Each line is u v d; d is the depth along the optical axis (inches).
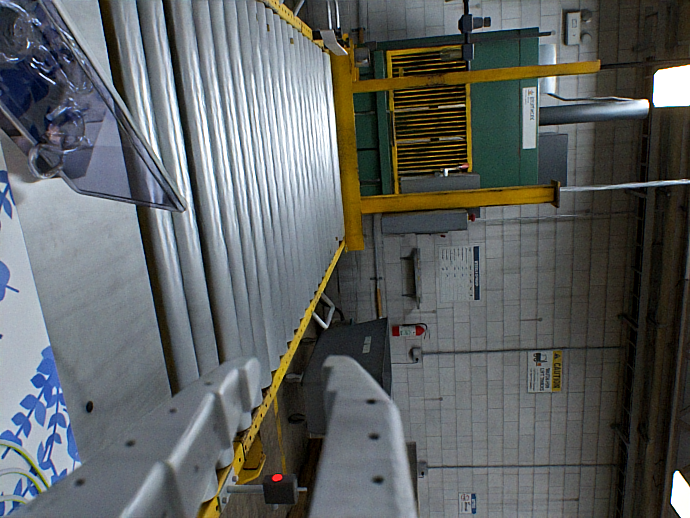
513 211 243.63
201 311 30.00
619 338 255.18
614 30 218.93
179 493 3.39
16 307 15.67
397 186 185.55
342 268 259.37
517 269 250.88
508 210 243.73
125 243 22.06
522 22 221.64
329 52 87.89
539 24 221.20
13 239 15.69
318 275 67.80
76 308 18.62
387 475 3.09
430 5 223.39
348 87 89.11
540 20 220.74
